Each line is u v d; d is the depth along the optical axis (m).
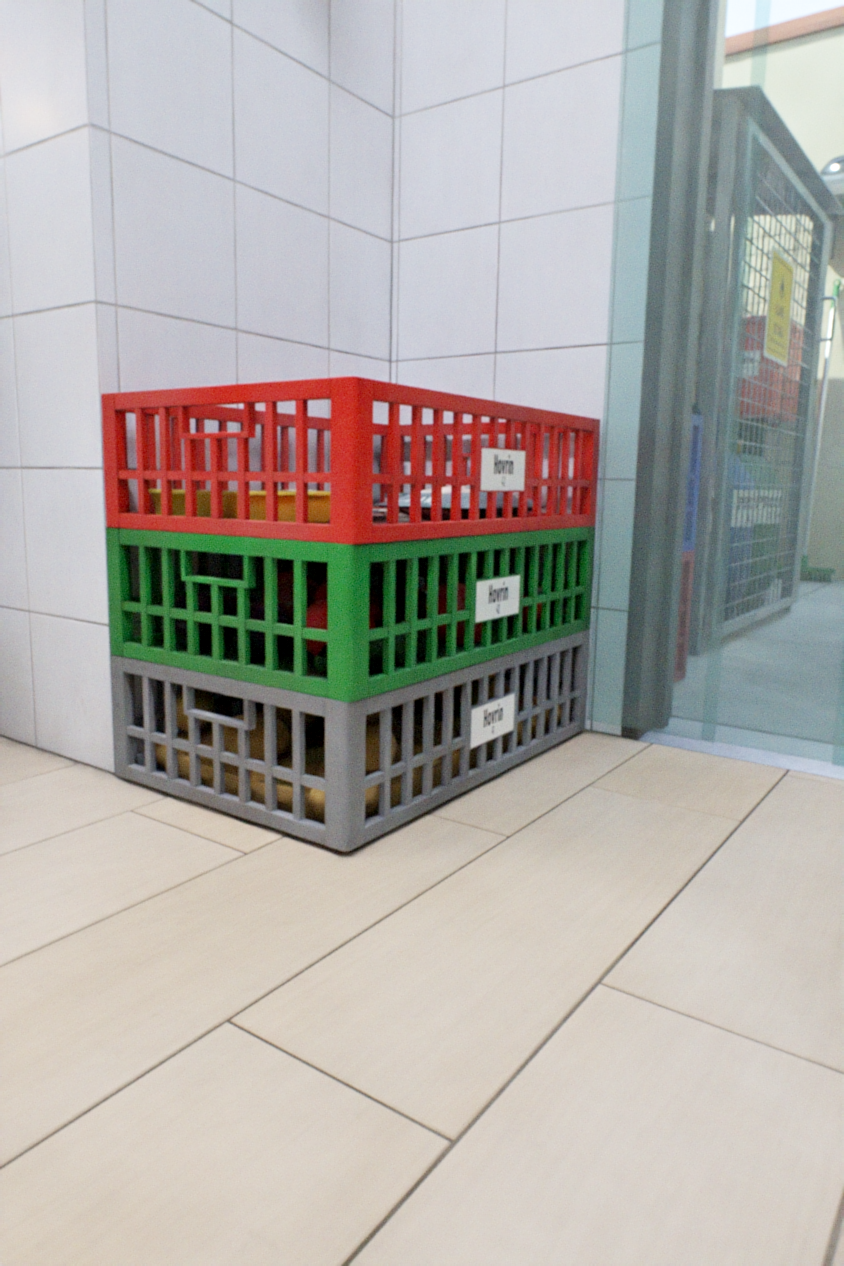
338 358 1.431
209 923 0.774
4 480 1.227
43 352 1.136
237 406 1.265
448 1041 0.616
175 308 1.157
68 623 1.178
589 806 1.073
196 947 0.734
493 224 1.395
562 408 1.364
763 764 1.255
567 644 1.297
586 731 1.400
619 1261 0.444
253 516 1.033
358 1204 0.476
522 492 1.137
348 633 0.871
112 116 1.052
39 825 0.984
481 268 1.417
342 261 1.413
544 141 1.328
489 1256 0.445
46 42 1.055
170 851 0.922
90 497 1.115
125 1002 0.655
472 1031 0.628
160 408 0.993
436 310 1.476
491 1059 0.598
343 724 0.888
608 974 0.704
